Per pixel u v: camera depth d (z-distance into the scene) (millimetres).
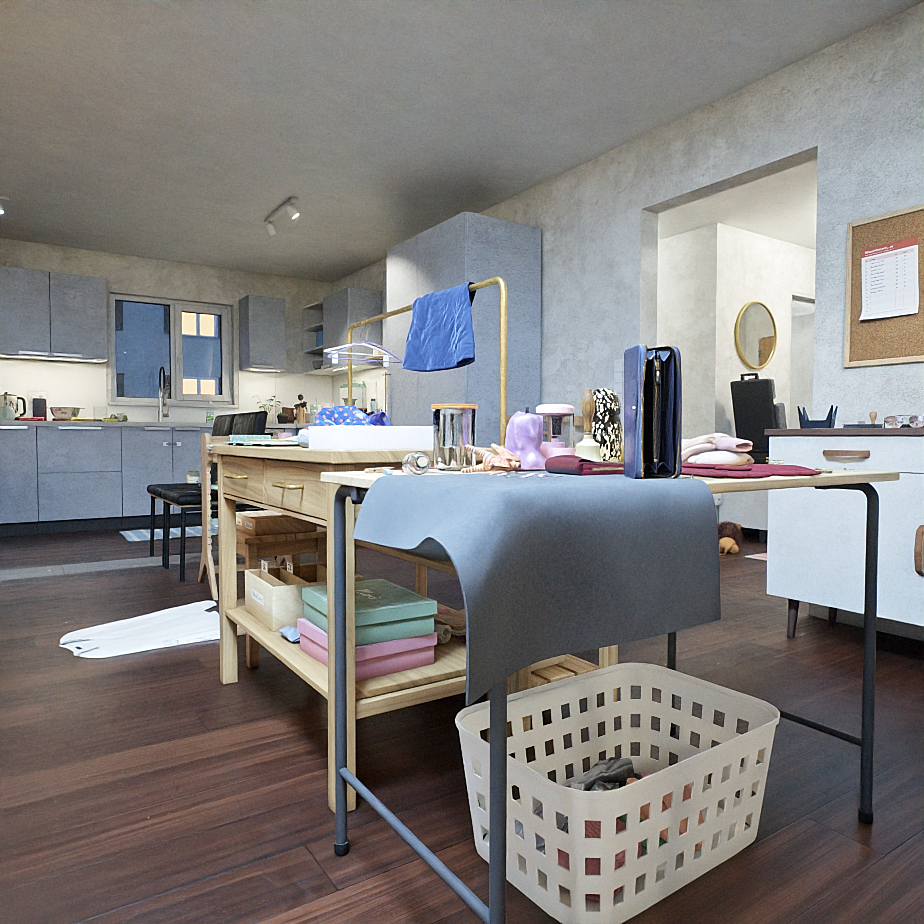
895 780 1572
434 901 1160
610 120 3595
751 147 3224
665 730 1572
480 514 788
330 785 1443
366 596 1678
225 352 6838
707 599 986
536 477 1068
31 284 5585
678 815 1157
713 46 2913
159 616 2916
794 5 2636
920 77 2625
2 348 5490
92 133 3758
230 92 3308
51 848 1308
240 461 1974
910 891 1188
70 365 6053
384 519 984
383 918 1119
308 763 1650
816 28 2784
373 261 6495
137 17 2717
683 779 1149
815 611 3010
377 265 6493
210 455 3353
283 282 7099
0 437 5279
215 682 2192
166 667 2334
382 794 1507
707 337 5403
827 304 2939
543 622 838
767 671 2302
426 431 1511
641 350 1006
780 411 5097
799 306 8039
